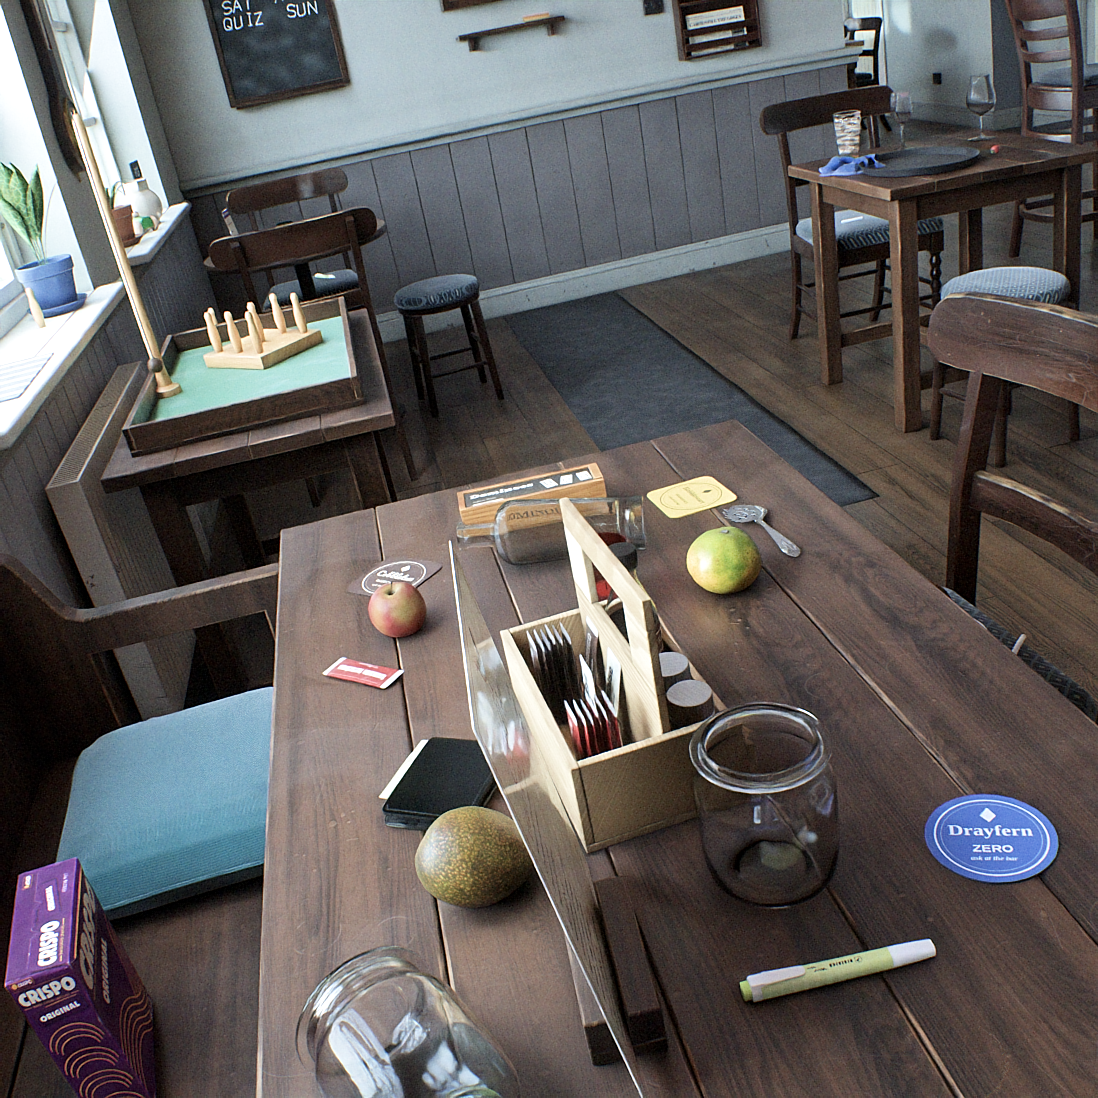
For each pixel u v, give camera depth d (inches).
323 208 201.23
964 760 34.02
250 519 116.43
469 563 52.69
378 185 201.40
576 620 40.03
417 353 167.75
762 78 206.21
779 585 45.77
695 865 32.08
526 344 193.78
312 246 130.65
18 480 77.35
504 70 197.07
